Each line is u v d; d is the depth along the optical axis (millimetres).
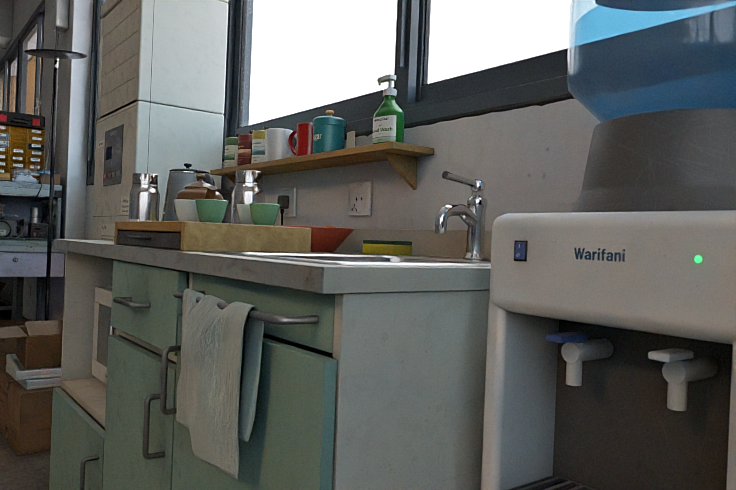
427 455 781
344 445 702
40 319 3979
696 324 566
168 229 1090
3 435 2624
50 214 3096
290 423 737
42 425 2446
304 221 1796
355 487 713
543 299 698
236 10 2223
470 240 1131
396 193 1474
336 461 696
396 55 1507
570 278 671
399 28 1501
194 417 822
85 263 1799
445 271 785
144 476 1136
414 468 768
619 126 702
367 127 1574
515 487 761
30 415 2418
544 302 697
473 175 1281
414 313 760
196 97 2111
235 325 764
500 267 748
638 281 610
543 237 700
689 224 575
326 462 690
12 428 2486
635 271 613
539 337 794
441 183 1355
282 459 749
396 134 1374
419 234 1388
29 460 2354
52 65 4169
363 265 742
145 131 2011
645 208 653
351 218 1614
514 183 1196
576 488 763
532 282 711
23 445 2407
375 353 725
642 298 607
